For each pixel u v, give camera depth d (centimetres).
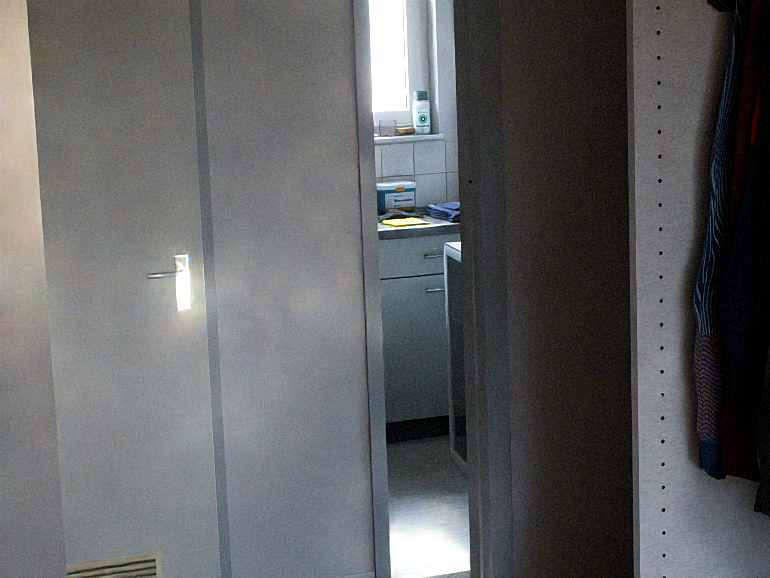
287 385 506.8
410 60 745.2
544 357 319.3
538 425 320.9
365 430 517.9
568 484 325.0
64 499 484.6
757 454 212.2
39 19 463.3
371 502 522.0
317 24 494.4
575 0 311.2
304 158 498.7
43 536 277.6
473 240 313.8
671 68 220.5
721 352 221.2
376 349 514.1
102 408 484.9
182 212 485.1
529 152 312.2
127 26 472.1
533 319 317.3
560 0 310.1
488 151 307.9
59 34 465.8
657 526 229.6
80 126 471.4
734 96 217.0
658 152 221.6
